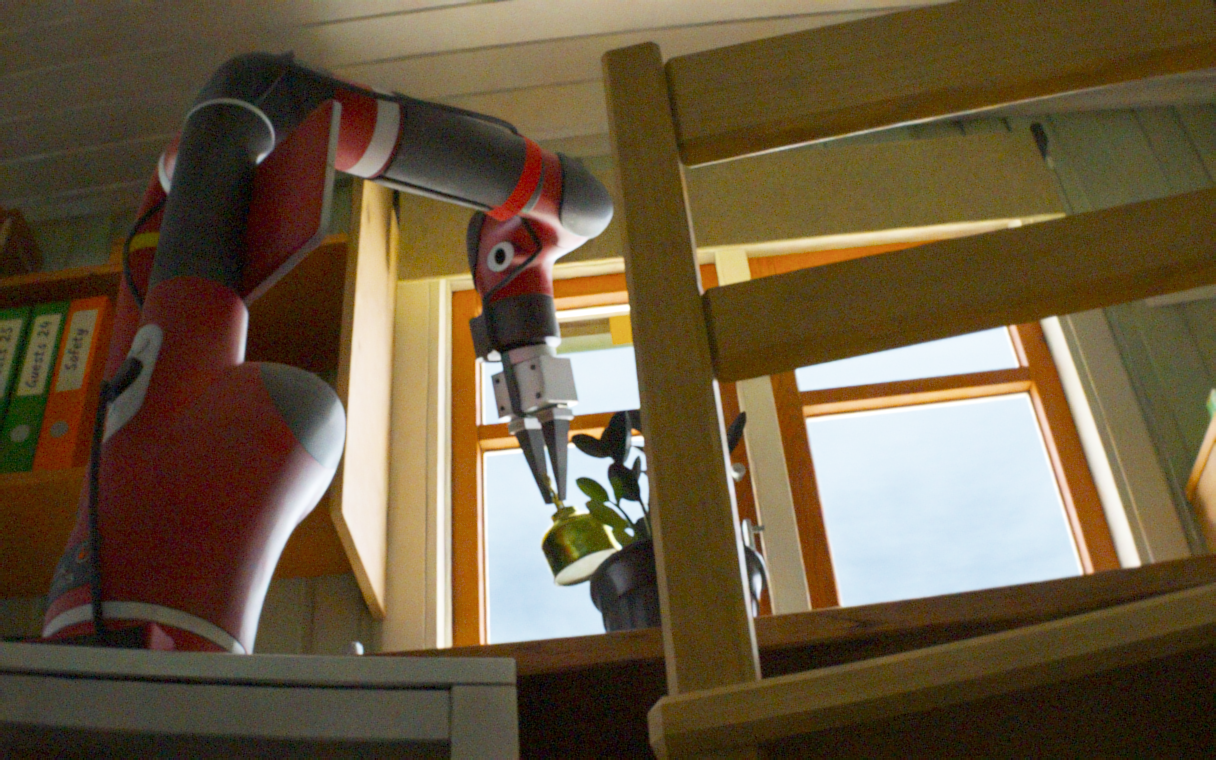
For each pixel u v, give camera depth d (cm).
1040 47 71.7
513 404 159.7
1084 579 102.1
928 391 215.2
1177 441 195.7
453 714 66.7
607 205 155.7
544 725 108.9
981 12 74.6
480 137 141.9
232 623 84.6
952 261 63.7
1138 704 51.0
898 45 74.3
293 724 65.6
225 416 93.0
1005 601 101.8
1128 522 186.9
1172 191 229.4
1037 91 71.2
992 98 71.5
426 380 215.7
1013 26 73.2
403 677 67.7
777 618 103.1
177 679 66.4
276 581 194.8
